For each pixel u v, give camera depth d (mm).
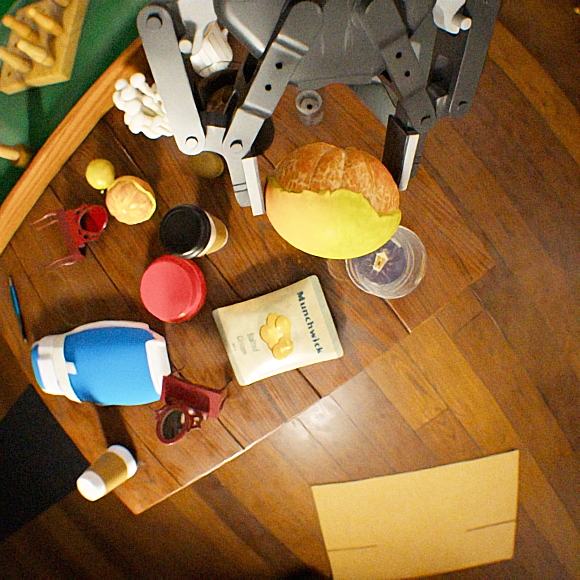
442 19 105
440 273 423
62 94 472
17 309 536
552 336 1048
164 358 480
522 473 1102
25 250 529
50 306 529
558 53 942
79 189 499
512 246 1050
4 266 543
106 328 492
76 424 544
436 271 424
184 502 1353
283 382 470
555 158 992
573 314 1027
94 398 488
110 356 467
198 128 121
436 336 1120
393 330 439
